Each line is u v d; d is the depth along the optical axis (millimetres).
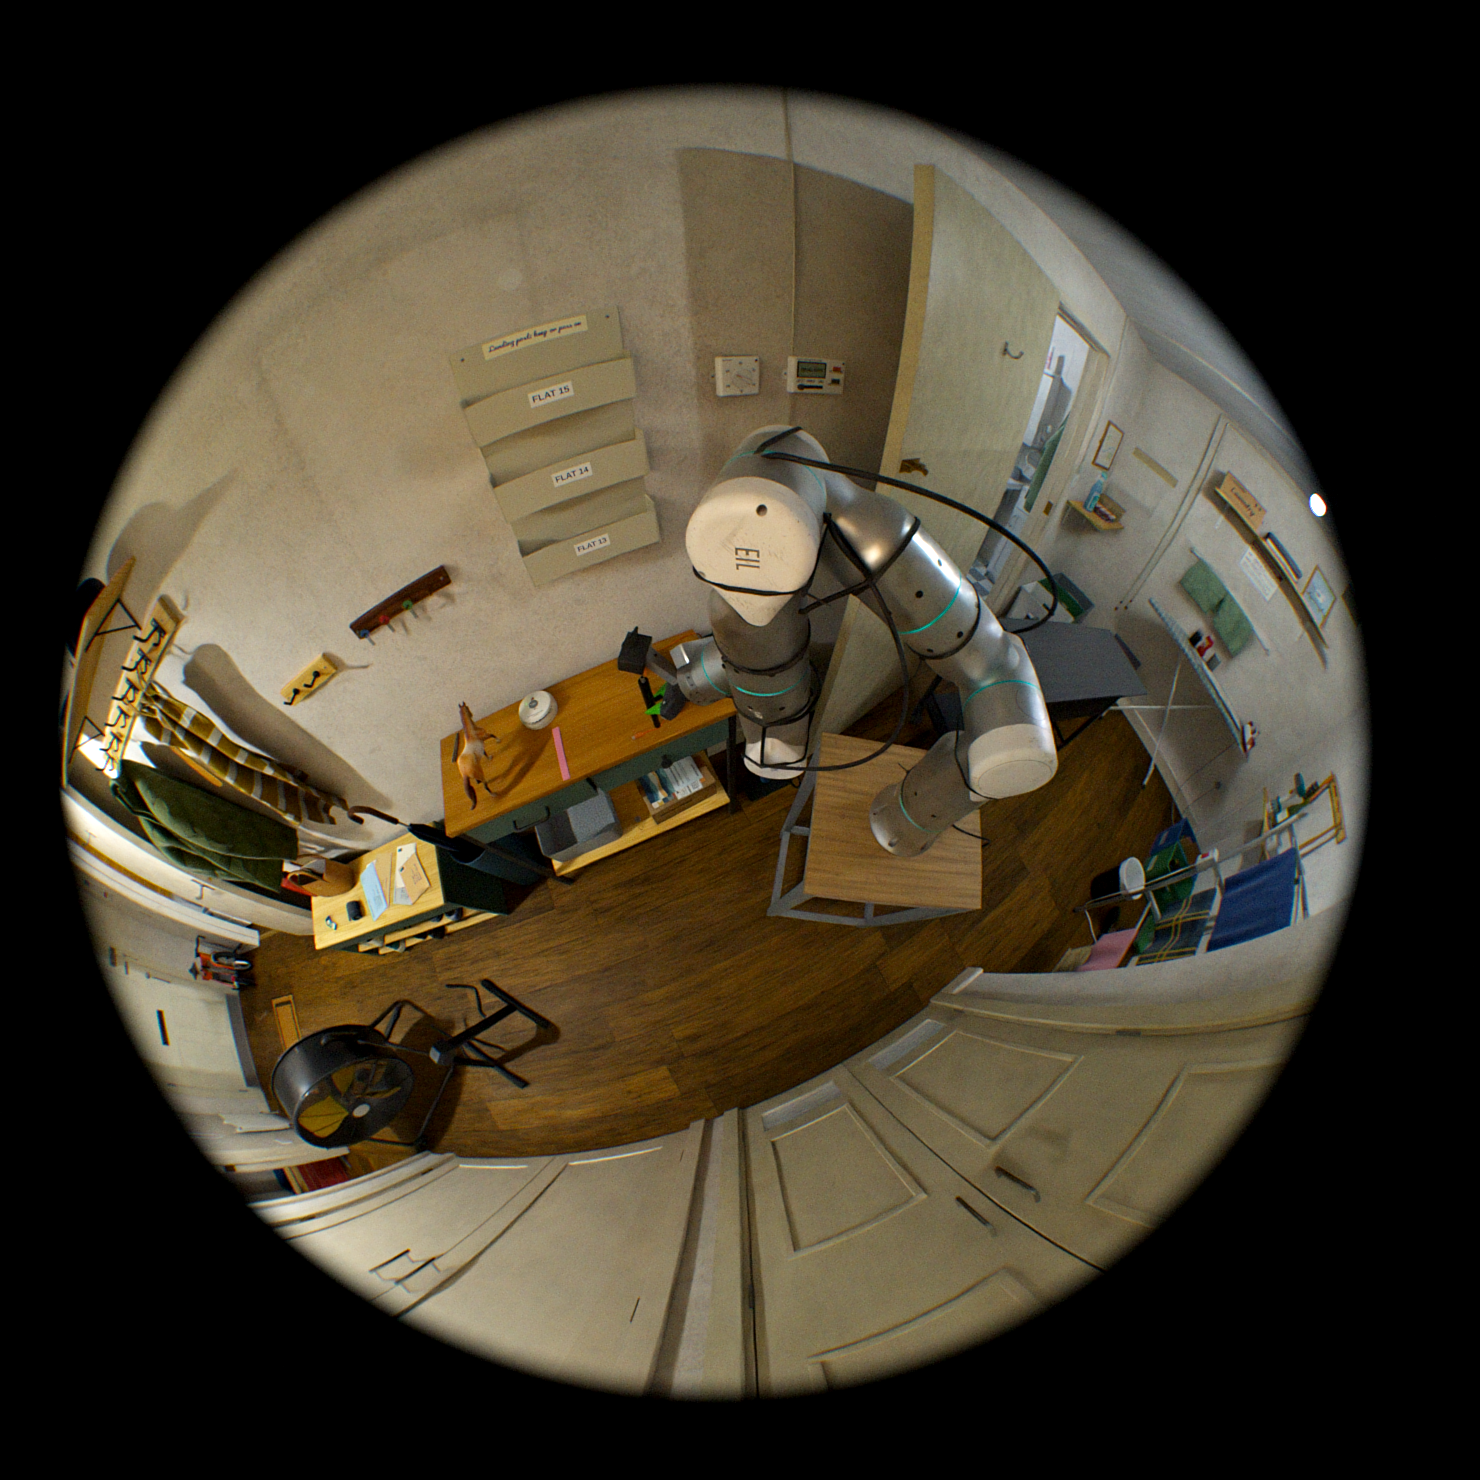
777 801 1619
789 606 318
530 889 1455
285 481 233
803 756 559
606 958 1318
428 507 467
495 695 912
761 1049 1124
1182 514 721
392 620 589
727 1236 308
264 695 458
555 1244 280
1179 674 1182
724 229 216
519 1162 757
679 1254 261
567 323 314
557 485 522
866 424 677
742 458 245
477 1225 281
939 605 307
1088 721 1229
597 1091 1031
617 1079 1064
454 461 429
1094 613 1761
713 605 347
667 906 1421
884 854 683
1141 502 985
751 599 287
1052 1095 303
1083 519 1427
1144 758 1559
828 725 1539
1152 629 1311
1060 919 1211
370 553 456
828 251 267
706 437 608
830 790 755
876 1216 259
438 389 309
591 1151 863
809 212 179
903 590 303
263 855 558
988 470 759
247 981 799
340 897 962
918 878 653
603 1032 1165
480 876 1319
